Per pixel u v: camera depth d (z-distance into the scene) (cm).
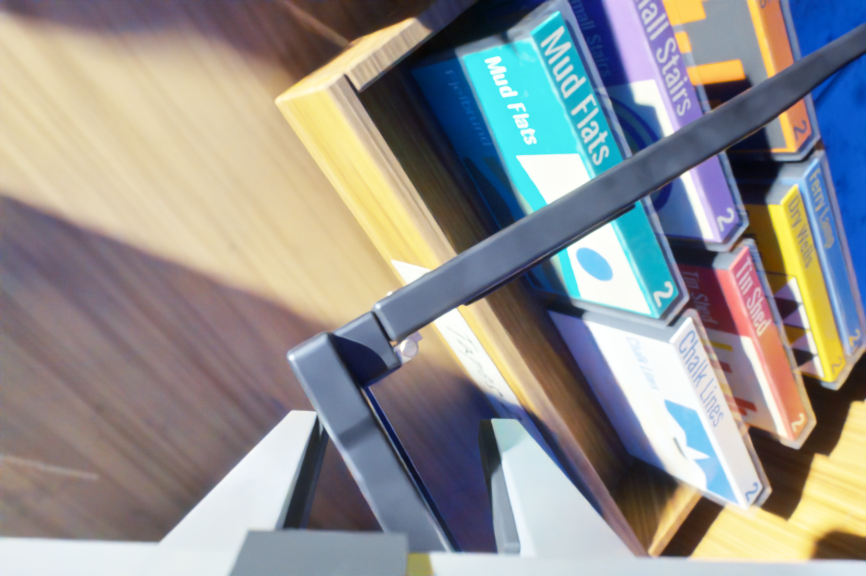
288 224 21.2
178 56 18.5
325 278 22.2
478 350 22.3
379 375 7.9
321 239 21.9
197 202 19.5
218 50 19.1
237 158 19.9
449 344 24.8
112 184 18.1
